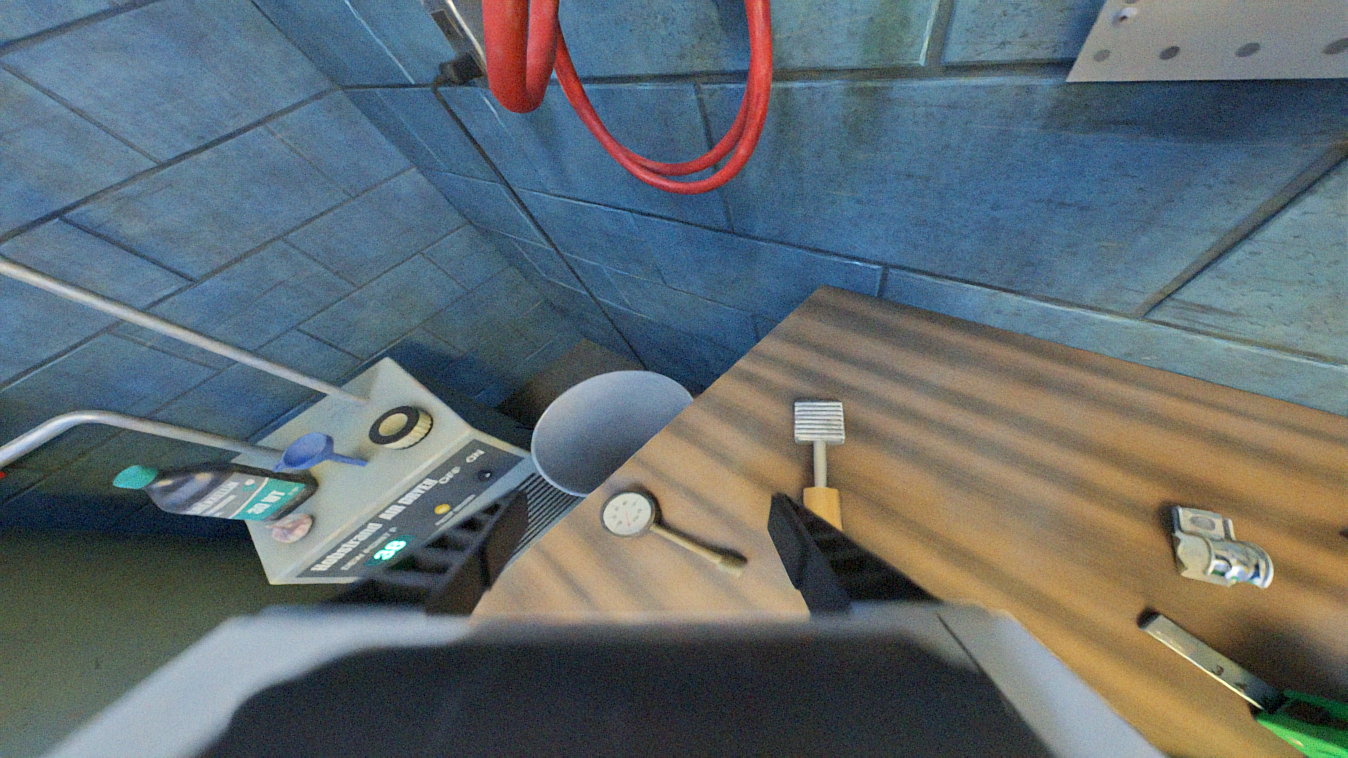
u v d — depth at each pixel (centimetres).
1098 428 33.6
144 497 105.6
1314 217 22.5
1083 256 31.2
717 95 37.0
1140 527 29.0
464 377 150.9
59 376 84.3
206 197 84.2
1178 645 24.6
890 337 44.0
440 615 8.6
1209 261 27.2
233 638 5.4
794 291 57.1
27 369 81.0
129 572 76.7
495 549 11.0
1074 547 29.2
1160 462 31.1
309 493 77.1
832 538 11.5
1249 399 32.3
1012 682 5.3
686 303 82.7
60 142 69.7
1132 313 33.2
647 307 98.2
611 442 115.7
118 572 75.5
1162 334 32.9
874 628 6.0
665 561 35.2
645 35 35.9
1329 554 25.9
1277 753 21.8
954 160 30.4
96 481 97.5
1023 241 32.8
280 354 108.2
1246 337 29.6
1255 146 21.4
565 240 90.4
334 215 99.7
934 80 27.0
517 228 102.1
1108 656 25.4
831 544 11.6
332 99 88.5
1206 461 30.4
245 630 5.5
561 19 39.5
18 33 62.3
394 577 9.0
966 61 25.1
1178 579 26.8
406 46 58.8
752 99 27.8
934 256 38.9
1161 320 32.1
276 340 106.1
